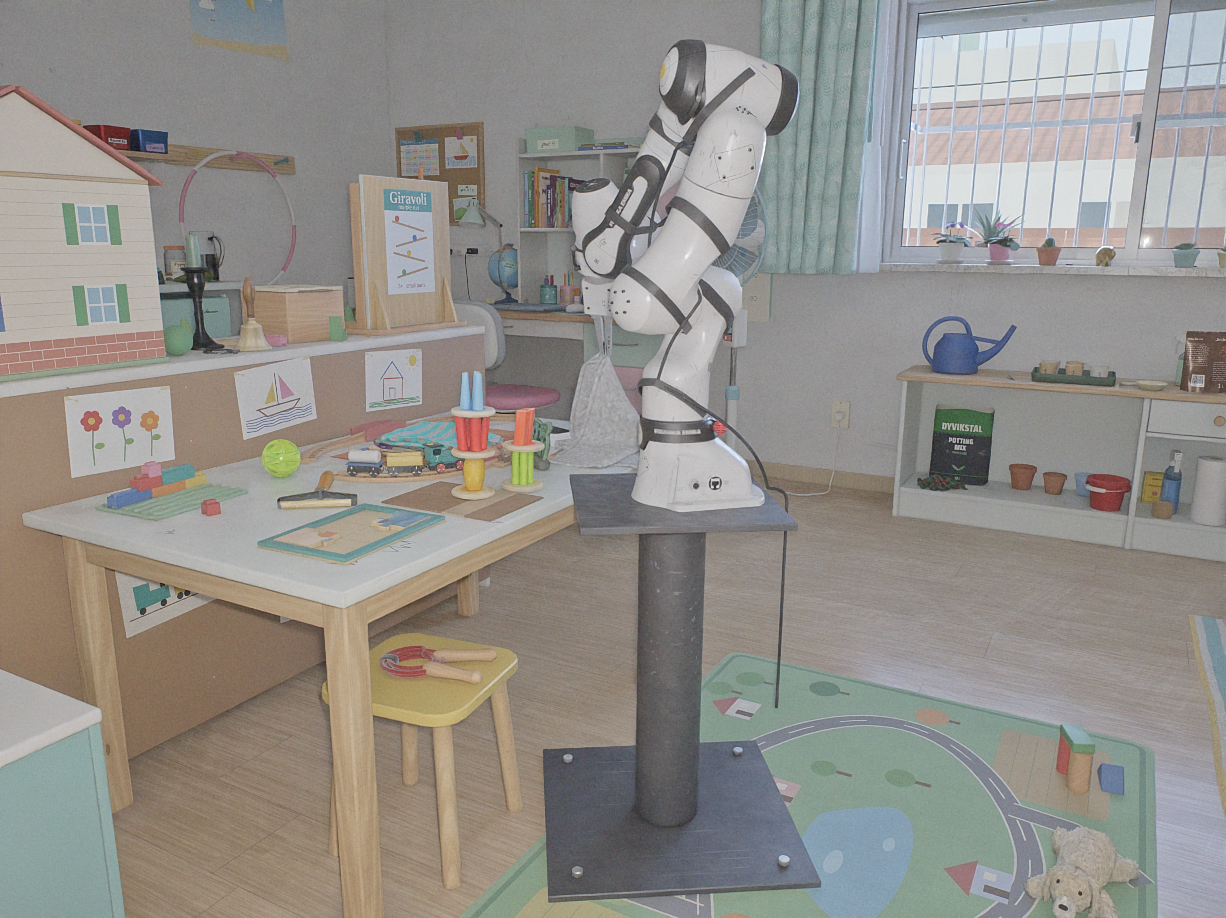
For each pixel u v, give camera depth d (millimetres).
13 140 1555
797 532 3431
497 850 1629
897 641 2495
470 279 4841
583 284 1886
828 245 3502
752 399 4207
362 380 2294
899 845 1643
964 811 1742
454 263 4871
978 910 1484
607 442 2045
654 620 1591
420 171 2544
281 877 1557
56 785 1143
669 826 1672
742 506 1529
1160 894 1529
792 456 4167
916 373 3530
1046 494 3522
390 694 1530
